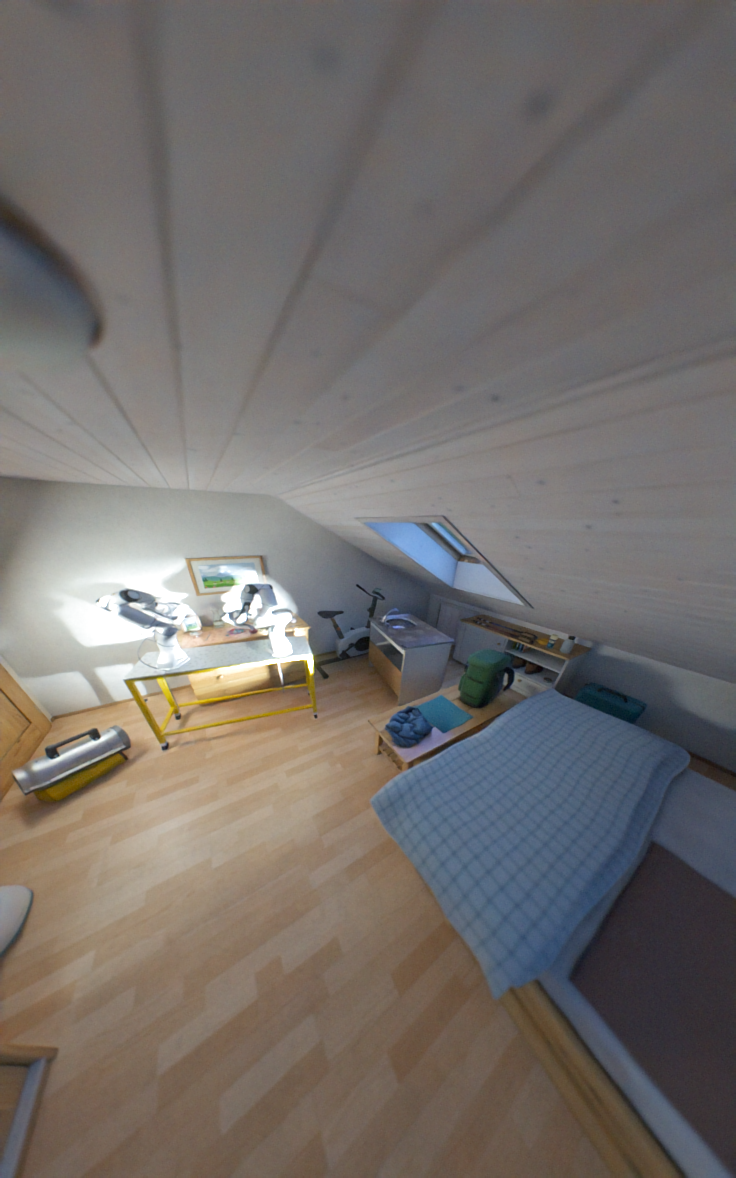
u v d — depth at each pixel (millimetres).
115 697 2444
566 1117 768
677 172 185
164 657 1748
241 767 1853
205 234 229
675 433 488
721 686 1790
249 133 169
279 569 2664
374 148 175
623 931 824
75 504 1782
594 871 884
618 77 146
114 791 1677
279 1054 854
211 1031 891
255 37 136
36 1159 709
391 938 1096
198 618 2406
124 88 152
